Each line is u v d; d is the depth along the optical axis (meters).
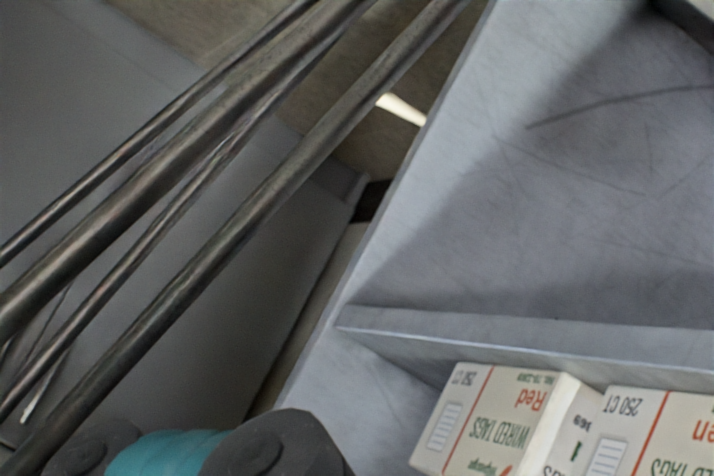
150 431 2.084
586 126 0.950
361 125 2.069
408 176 0.874
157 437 0.136
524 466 0.571
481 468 0.604
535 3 0.934
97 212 0.182
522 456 0.574
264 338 2.192
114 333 2.065
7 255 0.389
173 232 2.125
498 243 0.906
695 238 0.995
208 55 2.127
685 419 0.490
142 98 2.112
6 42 2.007
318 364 0.833
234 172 2.184
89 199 2.059
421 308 0.873
